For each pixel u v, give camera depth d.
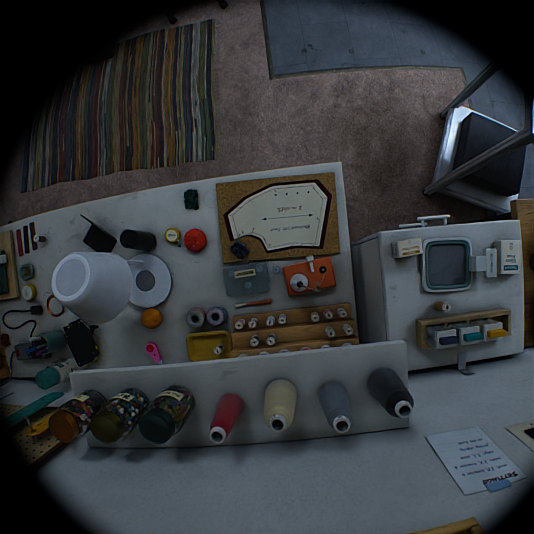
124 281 0.668
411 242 0.649
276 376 0.504
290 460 0.463
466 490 0.333
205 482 0.424
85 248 0.943
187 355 0.972
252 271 0.903
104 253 0.674
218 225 0.923
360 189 1.618
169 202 0.919
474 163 1.083
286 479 0.417
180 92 1.581
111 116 1.604
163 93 1.583
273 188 0.892
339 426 0.411
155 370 0.509
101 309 0.634
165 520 0.346
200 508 0.368
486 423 0.473
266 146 1.607
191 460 0.485
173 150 1.620
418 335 0.701
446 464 0.392
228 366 0.504
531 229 0.750
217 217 0.920
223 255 0.921
